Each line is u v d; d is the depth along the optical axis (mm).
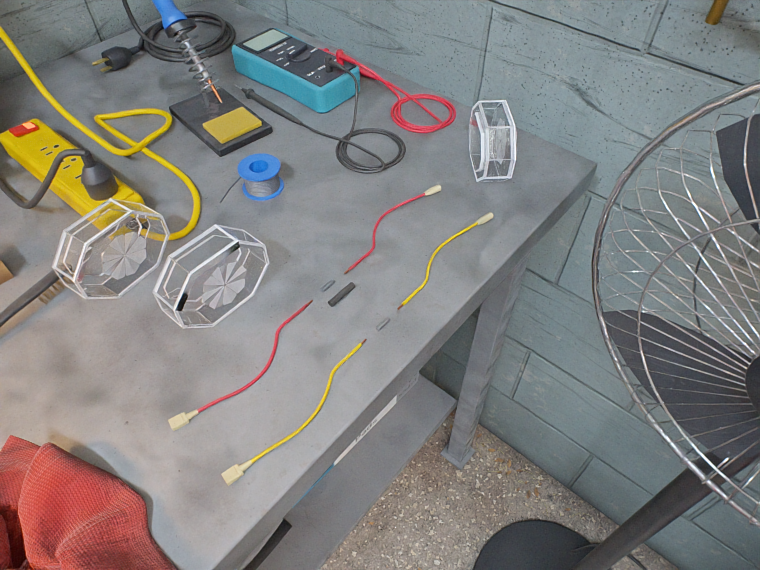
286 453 431
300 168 660
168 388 468
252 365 483
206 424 447
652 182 693
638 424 994
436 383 1435
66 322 512
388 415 1210
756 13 520
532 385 1145
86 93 765
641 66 618
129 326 509
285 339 501
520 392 1192
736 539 1006
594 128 702
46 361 485
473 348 981
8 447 402
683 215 692
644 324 461
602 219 494
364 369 481
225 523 397
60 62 819
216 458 429
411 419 1204
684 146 640
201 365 483
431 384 1260
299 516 1071
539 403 1168
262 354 490
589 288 874
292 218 604
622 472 1118
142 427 445
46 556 352
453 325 536
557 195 630
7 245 576
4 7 748
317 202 621
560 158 675
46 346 495
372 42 866
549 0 642
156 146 687
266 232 590
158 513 402
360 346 494
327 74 724
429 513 1268
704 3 543
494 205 619
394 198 626
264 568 1012
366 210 613
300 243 579
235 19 912
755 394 392
